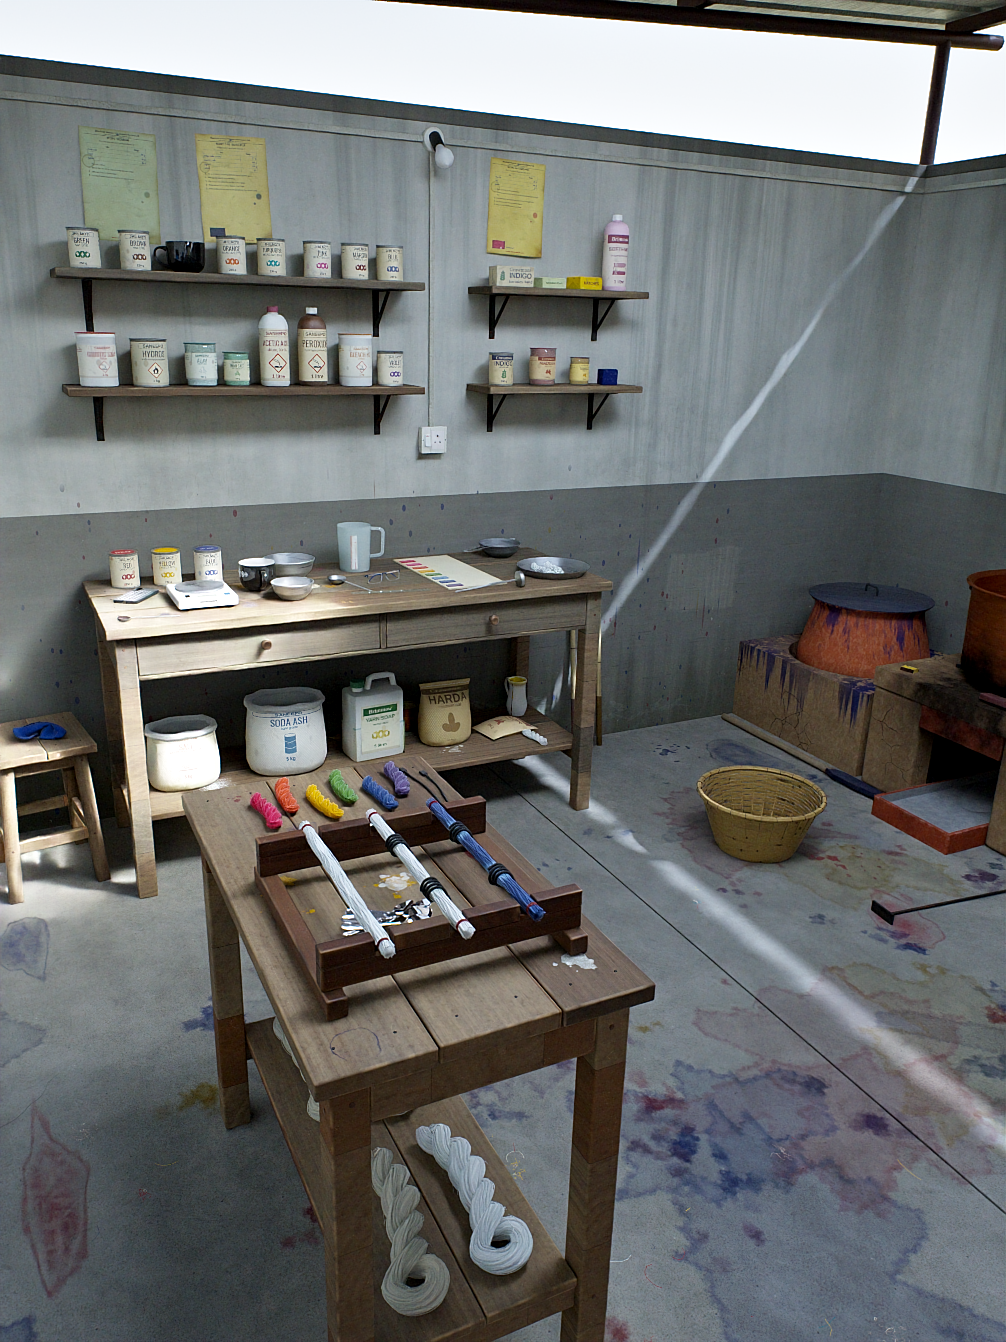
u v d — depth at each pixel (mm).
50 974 2715
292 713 3289
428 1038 1344
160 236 3098
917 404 4443
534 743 3666
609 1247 1633
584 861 3357
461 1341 1570
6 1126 2204
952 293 4220
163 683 3512
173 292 3163
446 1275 1588
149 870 3058
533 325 3709
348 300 3399
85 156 2954
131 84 2953
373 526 3672
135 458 3258
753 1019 2606
